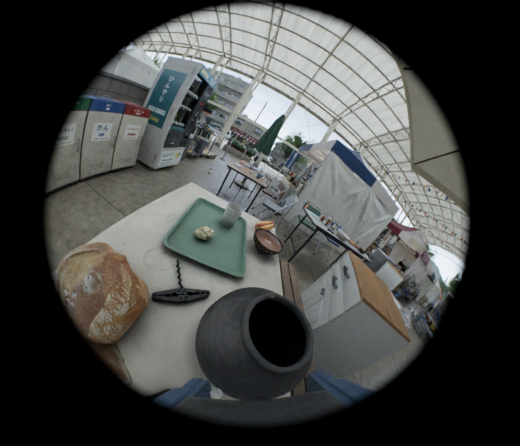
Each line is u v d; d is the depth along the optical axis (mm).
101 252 168
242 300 196
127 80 1006
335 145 2609
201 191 761
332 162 2749
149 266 284
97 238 230
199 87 1752
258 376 106
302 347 205
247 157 8848
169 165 2253
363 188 2938
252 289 233
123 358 103
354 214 3227
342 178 2868
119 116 931
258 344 253
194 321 245
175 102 1472
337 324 629
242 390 94
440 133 527
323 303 895
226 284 378
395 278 2909
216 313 173
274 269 552
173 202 542
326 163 2797
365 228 3380
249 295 210
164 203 502
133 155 1517
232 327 151
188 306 266
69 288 80
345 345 601
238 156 8840
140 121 1279
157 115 1534
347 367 583
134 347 132
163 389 98
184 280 315
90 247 153
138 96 1419
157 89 1351
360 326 560
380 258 3761
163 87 1348
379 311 511
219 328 149
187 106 1858
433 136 631
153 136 1669
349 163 2736
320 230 1726
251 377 104
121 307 135
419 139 815
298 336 231
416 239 3998
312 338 169
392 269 3056
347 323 599
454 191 706
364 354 531
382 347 473
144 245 317
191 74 1294
